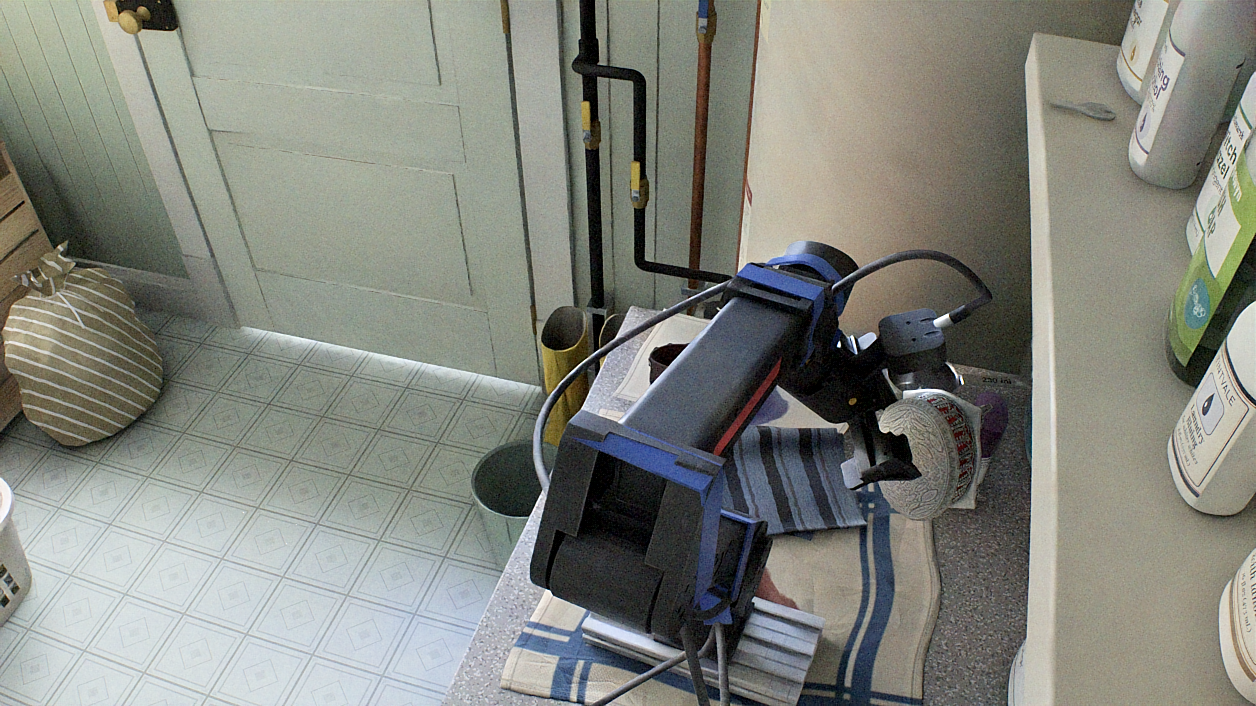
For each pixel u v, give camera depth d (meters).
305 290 2.359
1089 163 0.683
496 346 2.310
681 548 0.507
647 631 0.533
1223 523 0.442
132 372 2.184
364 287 2.305
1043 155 0.691
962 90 1.021
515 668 0.864
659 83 1.722
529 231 2.026
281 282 2.362
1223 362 0.420
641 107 1.619
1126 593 0.414
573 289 2.114
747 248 1.415
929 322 0.771
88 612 1.885
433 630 1.884
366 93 1.893
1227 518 0.444
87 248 2.517
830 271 0.760
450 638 1.872
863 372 0.795
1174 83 0.610
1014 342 1.357
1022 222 1.161
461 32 1.731
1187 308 0.499
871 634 0.891
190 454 2.215
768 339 0.629
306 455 2.219
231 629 1.871
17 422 2.280
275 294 2.402
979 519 0.991
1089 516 0.447
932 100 1.038
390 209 2.096
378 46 1.804
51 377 2.044
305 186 2.115
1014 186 1.114
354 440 2.255
